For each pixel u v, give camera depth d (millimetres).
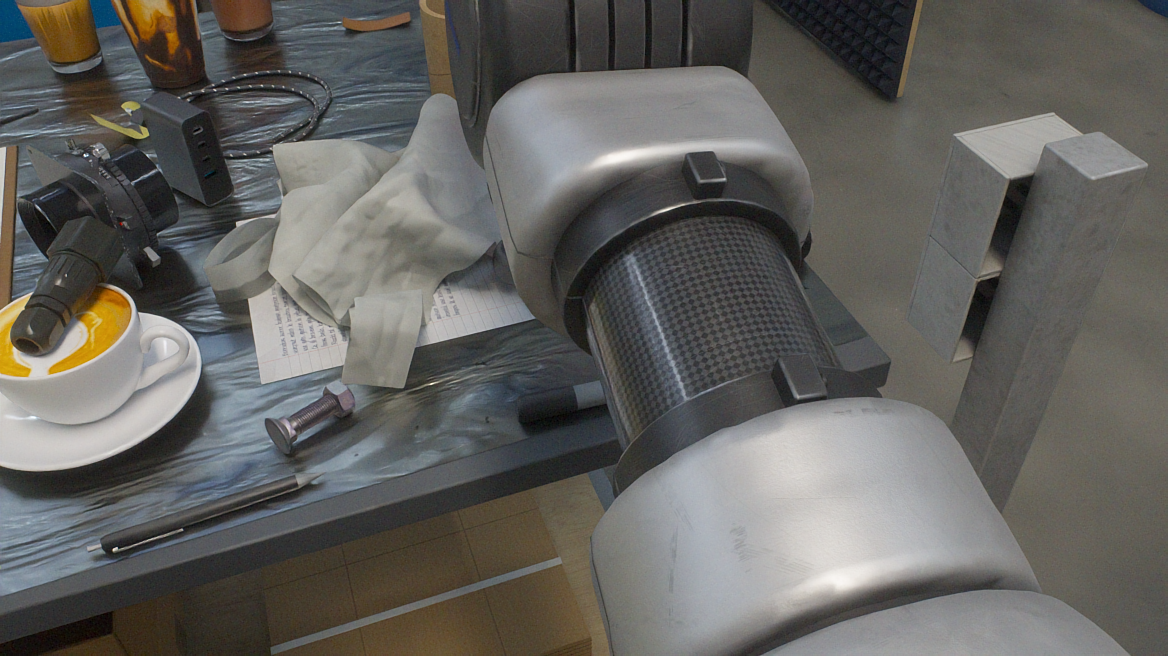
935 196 2368
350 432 666
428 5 946
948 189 628
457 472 640
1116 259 2182
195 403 687
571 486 1420
